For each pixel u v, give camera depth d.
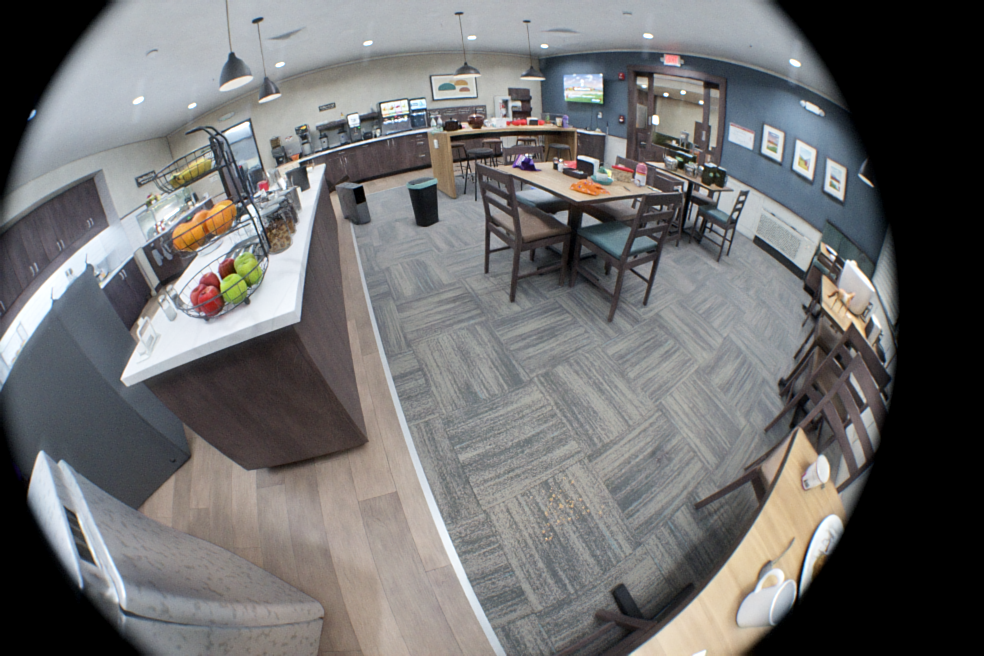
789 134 1.002
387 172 5.243
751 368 1.076
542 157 2.214
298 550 0.798
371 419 1.320
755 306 1.458
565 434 1.135
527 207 2.110
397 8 1.938
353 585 0.699
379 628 0.554
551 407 1.256
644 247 1.413
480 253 2.427
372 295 2.125
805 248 1.356
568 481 0.965
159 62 0.856
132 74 0.677
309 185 1.712
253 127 4.093
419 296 2.046
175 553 0.317
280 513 0.927
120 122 1.238
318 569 0.740
